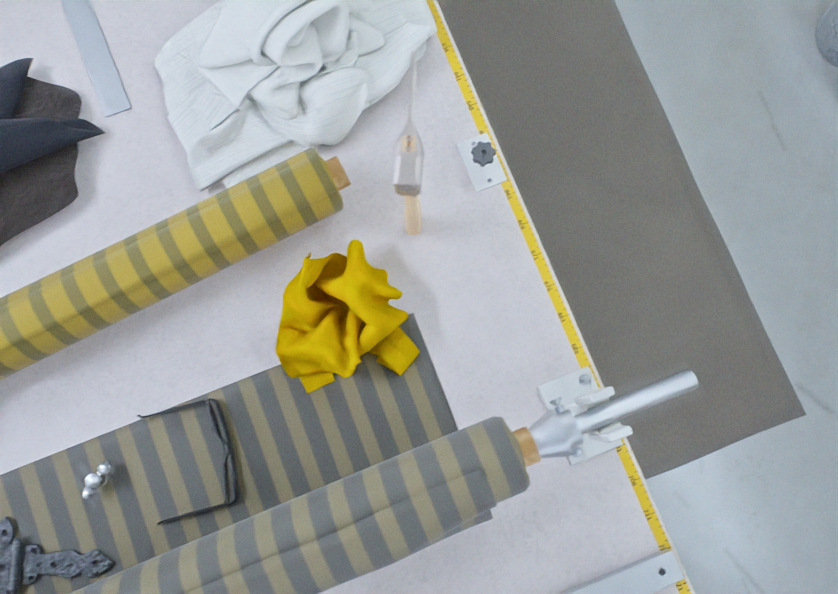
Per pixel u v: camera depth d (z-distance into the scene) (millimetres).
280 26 1002
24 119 1046
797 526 1901
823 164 2041
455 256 1077
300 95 1055
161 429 1037
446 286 1070
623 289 1981
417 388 1048
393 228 1082
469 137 1103
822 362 1962
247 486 1026
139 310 1020
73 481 1027
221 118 1062
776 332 1973
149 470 1029
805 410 1943
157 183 1090
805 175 2036
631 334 1964
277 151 1081
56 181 1062
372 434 1037
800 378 1955
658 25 2097
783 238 2010
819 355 1965
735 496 1910
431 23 1113
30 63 1094
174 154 1096
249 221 983
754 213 2020
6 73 1079
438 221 1084
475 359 1055
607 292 1980
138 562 1011
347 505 841
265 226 991
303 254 1076
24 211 1053
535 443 877
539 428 882
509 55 2076
